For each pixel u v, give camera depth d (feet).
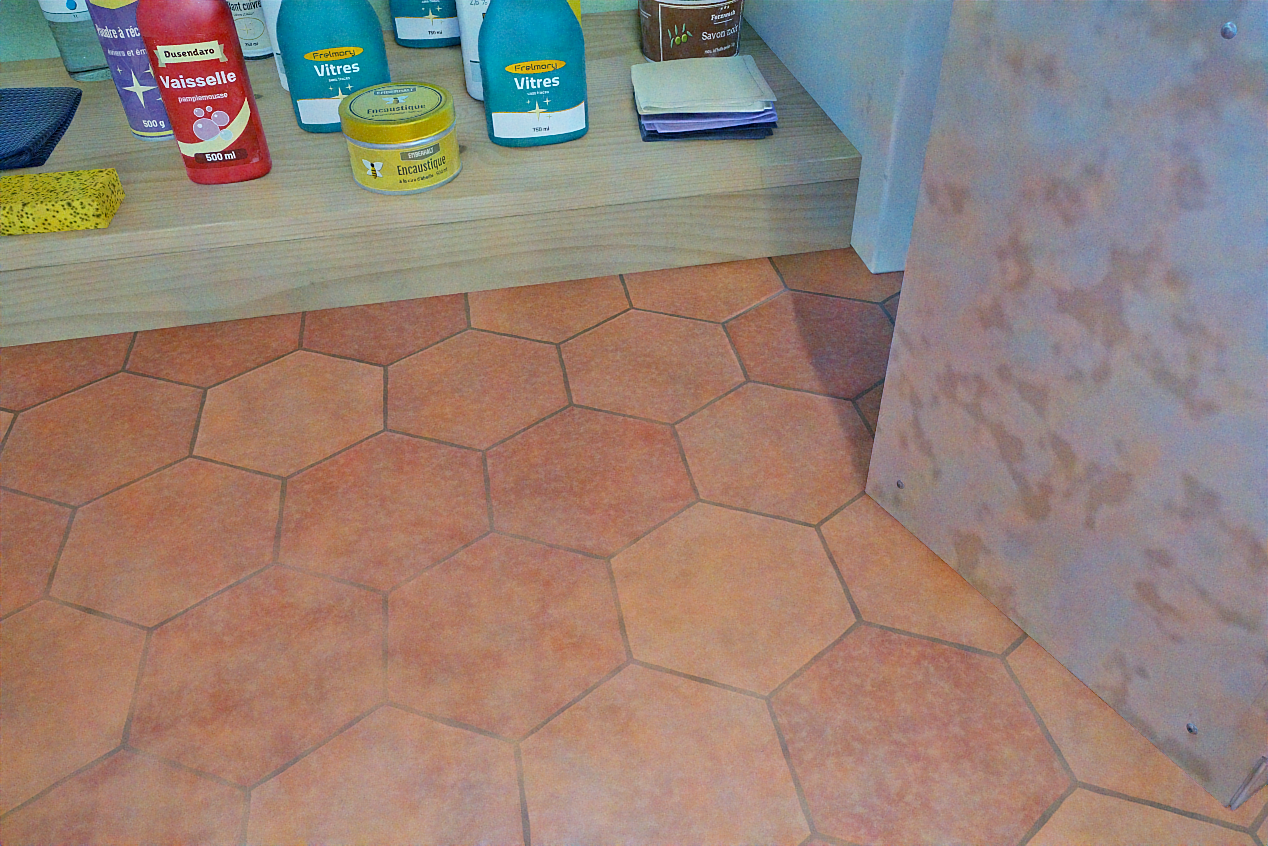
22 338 3.115
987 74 1.753
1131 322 1.674
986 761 1.951
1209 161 1.462
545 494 2.559
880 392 2.852
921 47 2.851
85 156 3.386
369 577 2.354
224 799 1.924
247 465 2.670
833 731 2.010
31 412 2.868
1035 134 1.709
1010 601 2.193
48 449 2.739
